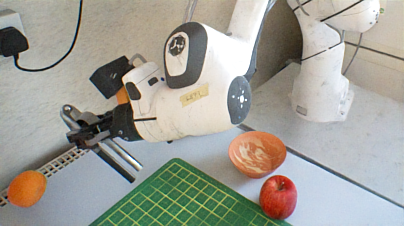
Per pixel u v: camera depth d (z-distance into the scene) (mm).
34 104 834
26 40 720
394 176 853
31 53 794
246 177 802
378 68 1321
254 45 666
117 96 607
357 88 1180
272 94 1130
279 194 681
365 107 1090
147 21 1048
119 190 757
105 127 605
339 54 948
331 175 817
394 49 1262
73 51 878
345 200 759
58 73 862
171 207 722
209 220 700
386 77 1317
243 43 652
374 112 1070
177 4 1131
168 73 546
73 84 905
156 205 725
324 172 825
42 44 809
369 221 716
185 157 847
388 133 989
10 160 825
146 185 768
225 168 823
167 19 1114
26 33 773
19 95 799
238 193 759
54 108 880
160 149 867
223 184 779
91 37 909
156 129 558
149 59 1099
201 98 520
